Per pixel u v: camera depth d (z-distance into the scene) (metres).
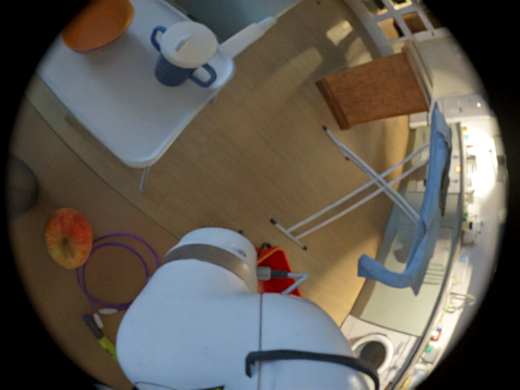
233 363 0.076
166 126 0.313
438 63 1.891
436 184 0.692
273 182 1.352
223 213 1.185
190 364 0.072
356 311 1.822
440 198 0.810
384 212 2.127
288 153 1.414
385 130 2.181
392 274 0.610
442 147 0.703
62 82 0.212
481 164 1.829
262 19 0.448
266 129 1.327
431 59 1.930
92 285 0.255
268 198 1.334
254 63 1.282
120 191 0.909
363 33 2.155
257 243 1.295
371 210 1.965
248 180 1.264
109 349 0.238
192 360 0.073
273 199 1.353
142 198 0.966
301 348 0.069
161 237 0.321
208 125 1.137
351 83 1.381
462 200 1.486
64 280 0.228
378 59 1.104
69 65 0.213
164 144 0.301
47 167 0.220
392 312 1.493
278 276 0.186
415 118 2.531
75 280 0.240
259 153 1.301
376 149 2.035
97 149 0.841
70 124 0.752
